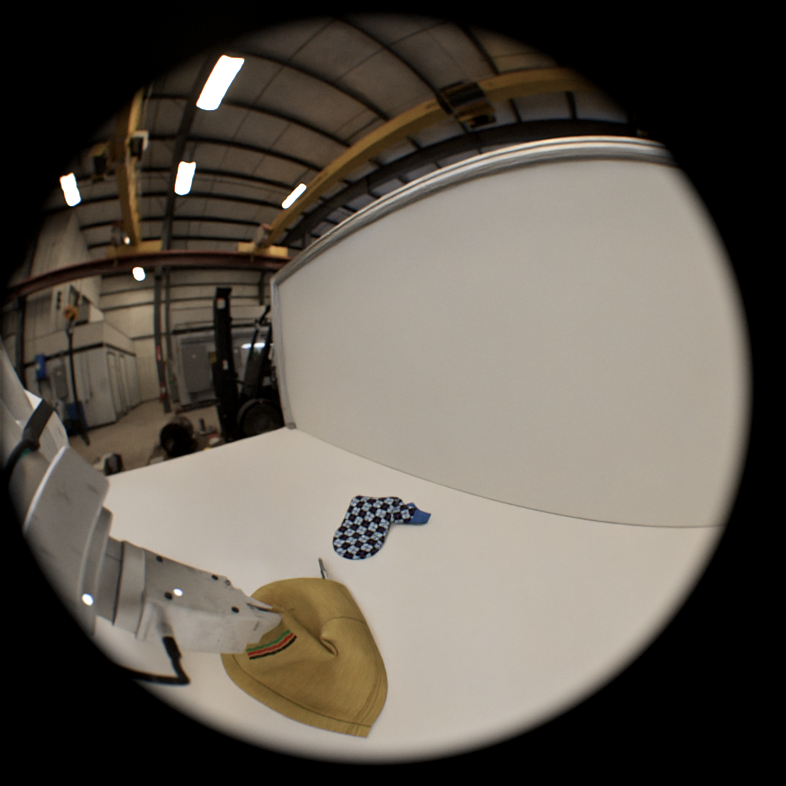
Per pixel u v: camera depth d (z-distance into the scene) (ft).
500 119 7.190
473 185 0.970
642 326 0.543
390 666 0.376
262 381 9.228
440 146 12.034
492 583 0.689
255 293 41.286
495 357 1.194
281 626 0.393
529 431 1.105
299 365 2.819
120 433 10.187
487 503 1.291
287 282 2.745
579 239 0.675
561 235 0.740
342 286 1.992
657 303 0.441
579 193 0.556
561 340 0.902
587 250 0.665
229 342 8.710
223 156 10.687
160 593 0.176
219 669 0.227
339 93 6.495
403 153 14.391
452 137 10.716
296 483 1.773
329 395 2.443
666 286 0.368
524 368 1.081
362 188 19.051
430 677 0.305
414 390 1.652
